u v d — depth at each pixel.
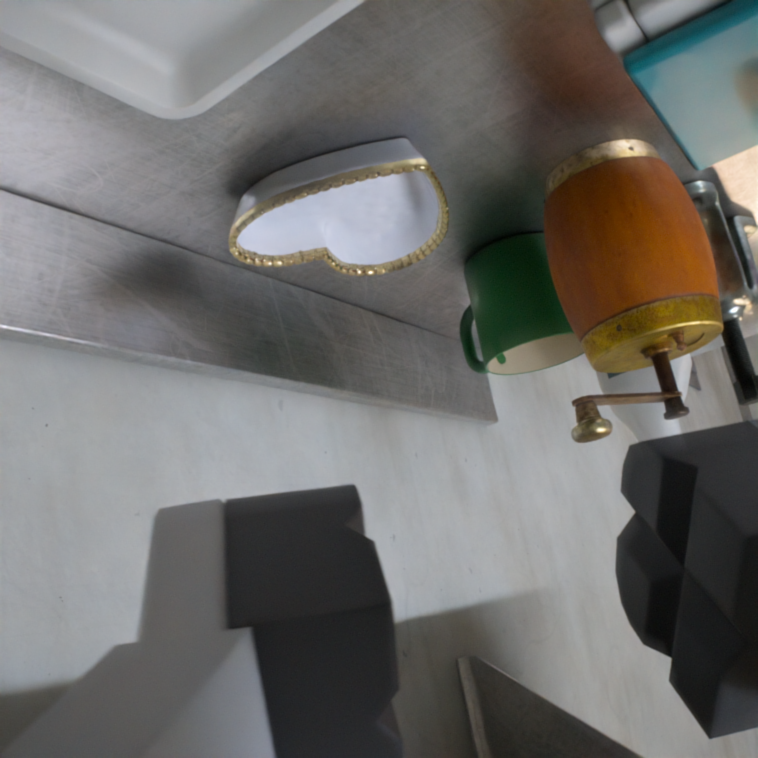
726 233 0.570
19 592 0.357
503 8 0.352
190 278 0.504
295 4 0.308
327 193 0.474
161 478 0.451
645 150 0.483
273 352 0.549
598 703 0.830
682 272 0.449
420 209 0.510
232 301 0.531
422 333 0.737
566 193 0.486
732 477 0.054
